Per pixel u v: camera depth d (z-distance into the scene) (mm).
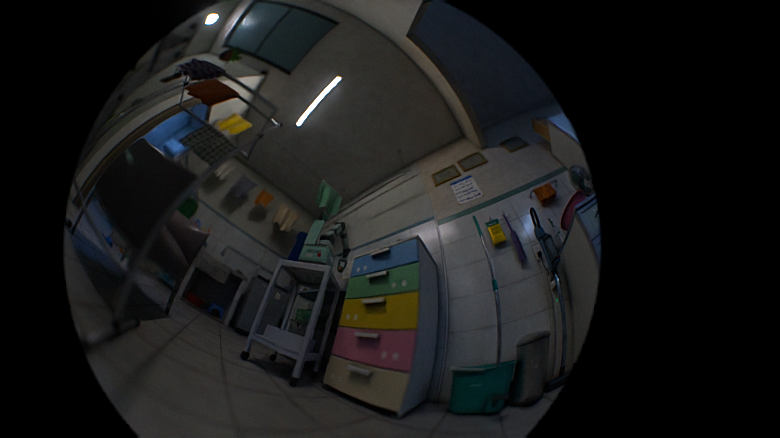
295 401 471
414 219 1624
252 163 3043
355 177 2853
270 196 2930
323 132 2230
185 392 167
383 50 827
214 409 183
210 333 938
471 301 757
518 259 544
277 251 3116
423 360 606
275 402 401
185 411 101
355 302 1035
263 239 2978
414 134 1826
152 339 254
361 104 1684
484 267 777
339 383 711
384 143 2133
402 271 879
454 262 1016
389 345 670
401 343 629
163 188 366
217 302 2066
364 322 880
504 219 730
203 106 1695
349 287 1171
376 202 2477
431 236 1321
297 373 694
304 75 1382
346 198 3344
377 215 2254
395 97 1438
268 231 3097
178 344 401
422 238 1400
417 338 599
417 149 2013
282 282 2990
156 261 406
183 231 791
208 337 810
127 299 270
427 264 935
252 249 2764
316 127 2171
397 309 764
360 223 2509
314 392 654
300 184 3321
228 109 1443
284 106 1885
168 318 572
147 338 227
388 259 1022
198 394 201
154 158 326
